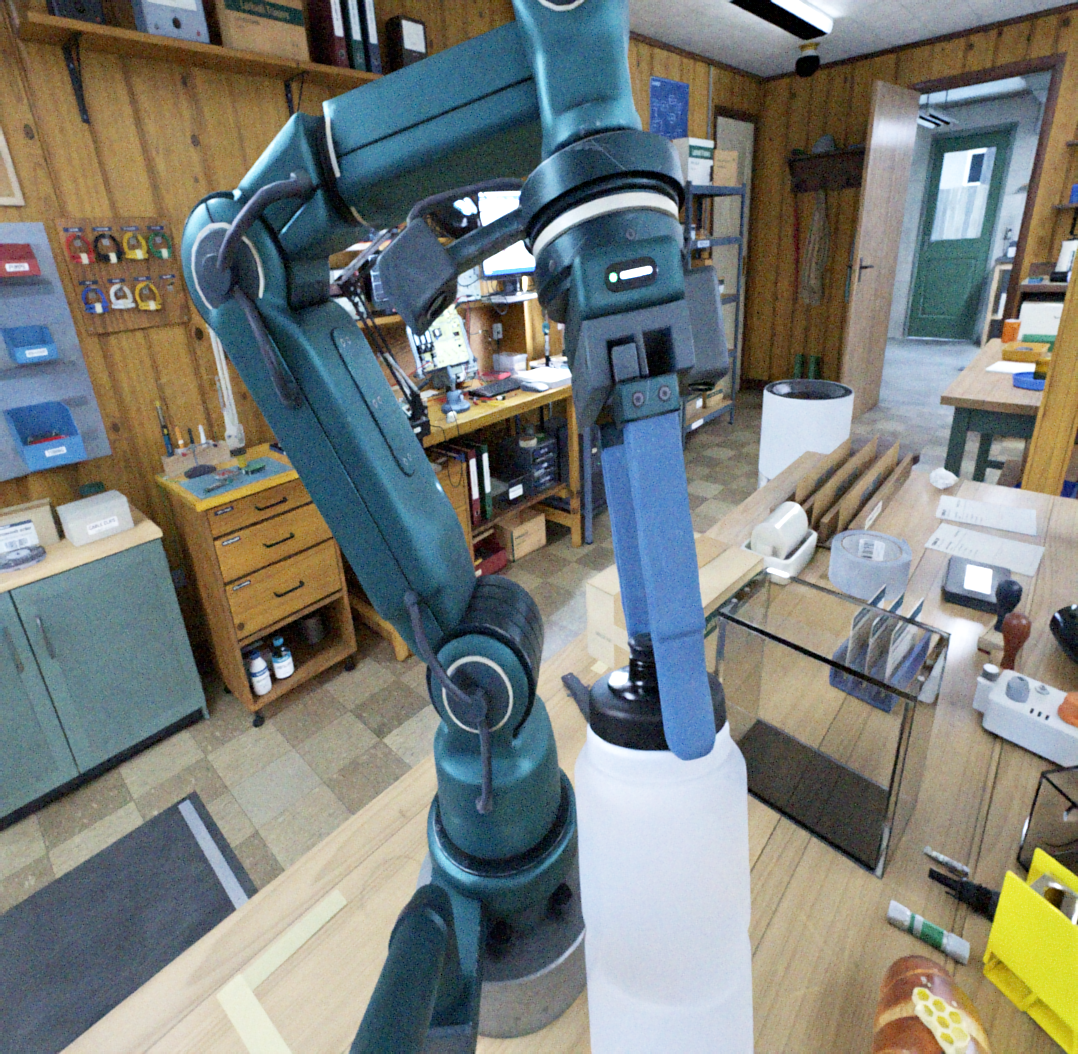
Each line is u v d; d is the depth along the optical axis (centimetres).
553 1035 40.7
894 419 505.0
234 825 183.2
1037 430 215.3
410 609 33.8
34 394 198.2
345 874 52.2
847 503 98.0
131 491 225.1
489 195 265.1
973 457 417.1
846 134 505.6
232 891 163.4
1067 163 420.3
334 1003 43.2
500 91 26.8
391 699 230.5
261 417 257.0
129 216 209.3
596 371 20.4
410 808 58.0
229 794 194.0
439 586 34.1
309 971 45.3
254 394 30.9
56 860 176.3
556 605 282.1
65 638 185.7
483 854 38.9
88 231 200.6
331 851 54.3
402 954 24.8
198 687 219.6
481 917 37.7
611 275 20.2
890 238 483.0
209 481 204.0
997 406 233.0
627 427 20.2
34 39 181.8
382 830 56.0
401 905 49.4
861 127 496.8
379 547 33.3
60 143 192.7
